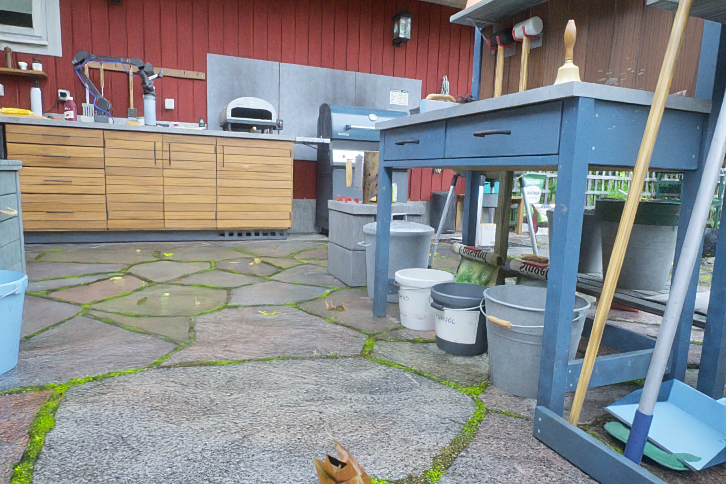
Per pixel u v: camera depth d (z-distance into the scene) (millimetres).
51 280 2494
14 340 1394
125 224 3755
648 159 1041
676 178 7083
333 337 1781
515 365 1333
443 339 1664
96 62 4050
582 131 1062
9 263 2029
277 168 4142
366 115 4445
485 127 1349
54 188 3540
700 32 1240
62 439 1052
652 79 1363
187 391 1301
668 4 1063
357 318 2034
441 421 1192
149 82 3882
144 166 3746
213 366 1476
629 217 1048
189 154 3858
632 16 1416
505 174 2208
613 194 6601
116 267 2875
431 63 5256
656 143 1172
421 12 5124
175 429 1110
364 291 2512
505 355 1349
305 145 4836
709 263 3857
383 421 1181
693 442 1075
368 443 1081
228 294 2298
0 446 1019
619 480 922
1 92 3813
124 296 2243
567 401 1331
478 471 993
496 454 1058
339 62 4866
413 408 1254
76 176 3582
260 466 981
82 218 3637
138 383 1340
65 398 1237
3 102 3869
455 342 1636
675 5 1067
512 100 1211
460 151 1464
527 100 1161
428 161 1641
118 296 2235
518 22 1863
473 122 1400
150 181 3778
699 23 1242
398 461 1017
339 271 2740
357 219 2542
